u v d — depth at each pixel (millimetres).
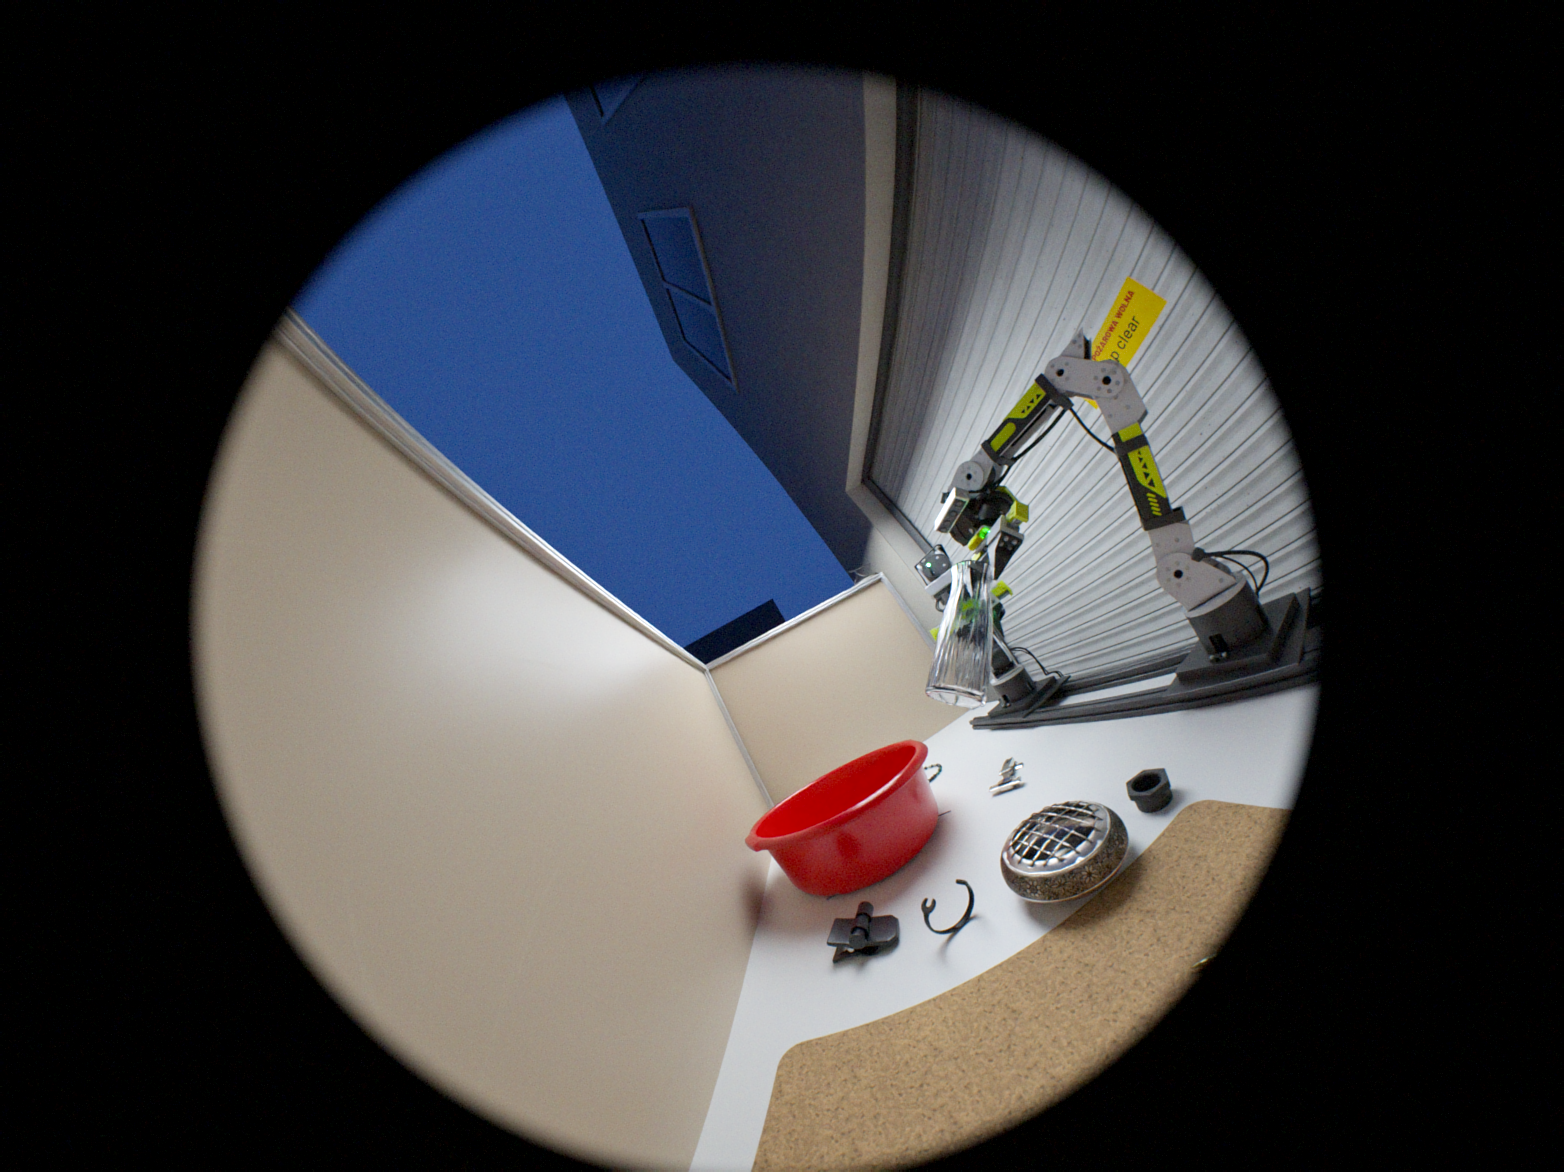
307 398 93
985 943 186
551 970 127
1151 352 293
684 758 571
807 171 508
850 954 258
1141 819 178
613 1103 77
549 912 157
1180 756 191
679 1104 102
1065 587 836
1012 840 241
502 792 184
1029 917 182
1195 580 209
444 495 246
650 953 208
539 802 212
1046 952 137
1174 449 355
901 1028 143
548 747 258
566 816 231
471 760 173
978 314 598
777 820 638
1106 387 229
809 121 347
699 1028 180
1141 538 524
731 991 255
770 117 387
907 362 946
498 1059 60
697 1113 102
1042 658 1069
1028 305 466
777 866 643
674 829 389
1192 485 348
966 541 527
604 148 1098
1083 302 352
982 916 220
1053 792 327
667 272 1984
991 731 711
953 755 730
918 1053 114
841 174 454
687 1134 81
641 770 400
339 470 126
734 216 912
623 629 614
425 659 171
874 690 1125
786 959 304
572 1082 75
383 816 98
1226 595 173
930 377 902
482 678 219
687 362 3340
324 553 110
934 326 747
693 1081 128
